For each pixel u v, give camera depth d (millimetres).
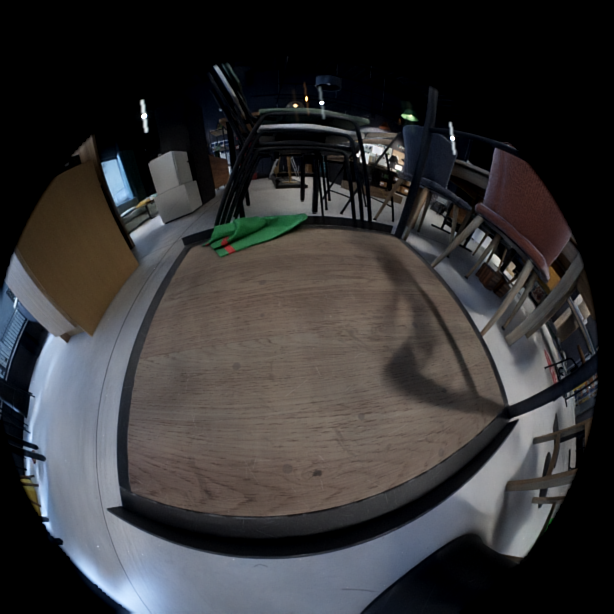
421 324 227
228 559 163
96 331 444
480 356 202
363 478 135
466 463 124
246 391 178
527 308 816
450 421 155
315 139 270
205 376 185
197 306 239
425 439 148
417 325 226
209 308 236
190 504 114
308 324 220
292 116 148
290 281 262
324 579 141
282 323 220
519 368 364
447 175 278
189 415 162
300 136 261
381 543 181
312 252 312
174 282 278
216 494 124
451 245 441
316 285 258
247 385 181
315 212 899
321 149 247
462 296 554
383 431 157
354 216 451
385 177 3255
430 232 1066
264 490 130
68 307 252
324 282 262
